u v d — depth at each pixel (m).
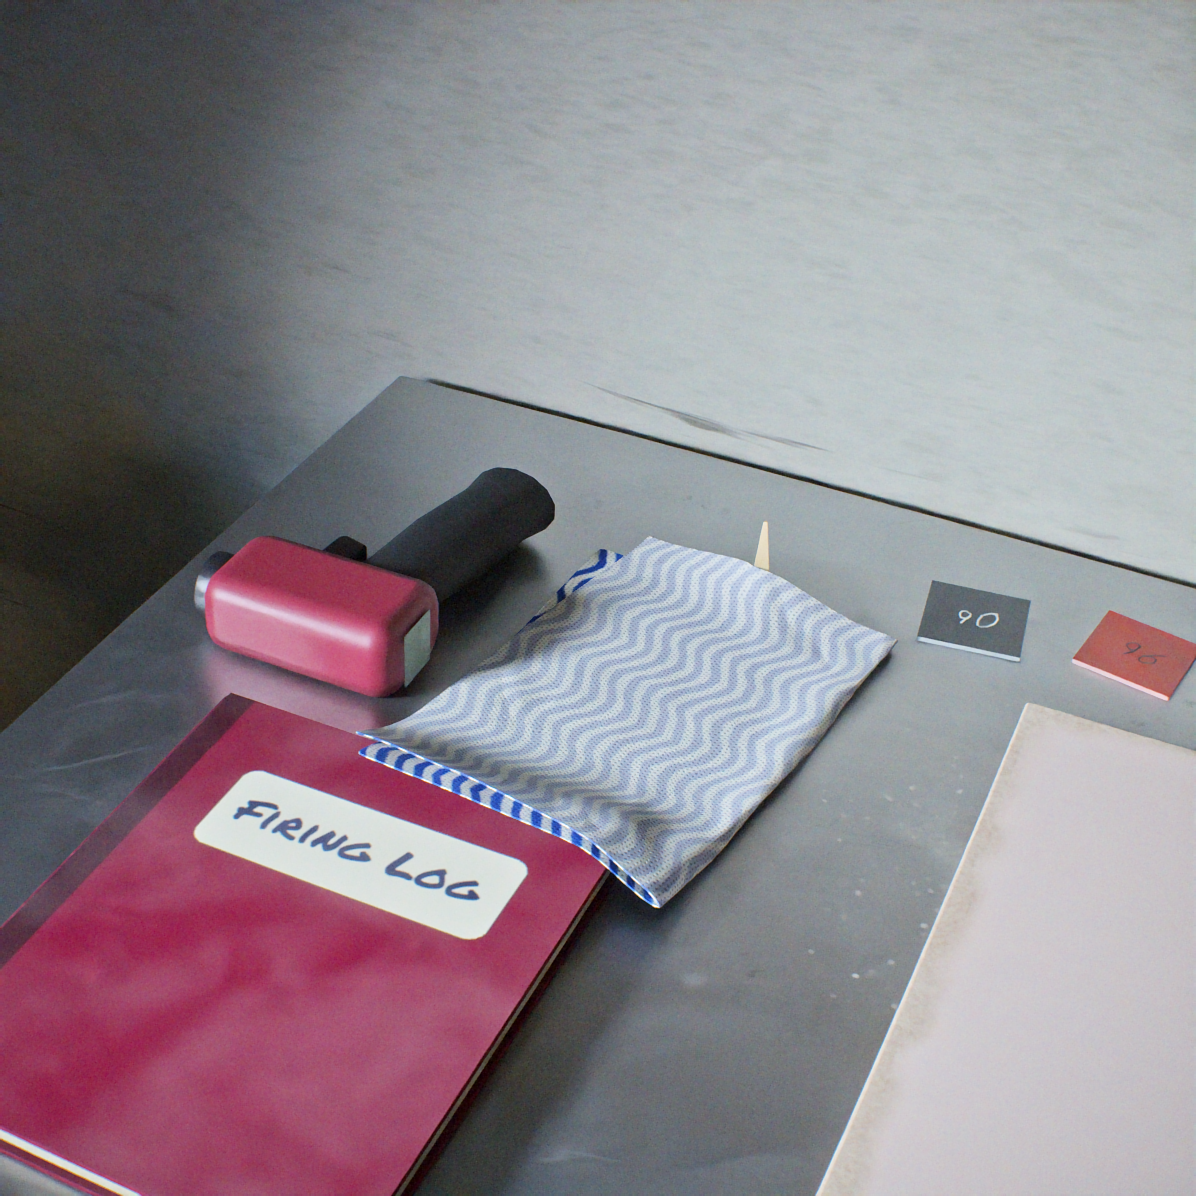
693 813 0.782
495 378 1.081
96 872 0.719
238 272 1.115
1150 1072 0.665
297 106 1.037
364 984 0.681
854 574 0.946
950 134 0.898
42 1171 0.619
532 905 0.720
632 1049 0.685
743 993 0.710
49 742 0.804
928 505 1.011
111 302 1.167
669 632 0.892
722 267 0.986
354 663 0.827
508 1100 0.661
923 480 1.005
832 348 0.985
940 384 0.971
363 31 0.996
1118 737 0.824
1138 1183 0.623
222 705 0.807
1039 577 0.953
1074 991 0.697
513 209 1.018
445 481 0.995
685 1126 0.656
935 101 0.892
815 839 0.784
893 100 0.901
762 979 0.717
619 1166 0.640
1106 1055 0.671
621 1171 0.639
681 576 0.926
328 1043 0.657
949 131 0.898
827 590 0.933
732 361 1.014
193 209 1.104
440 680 0.857
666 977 0.715
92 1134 0.616
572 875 0.735
